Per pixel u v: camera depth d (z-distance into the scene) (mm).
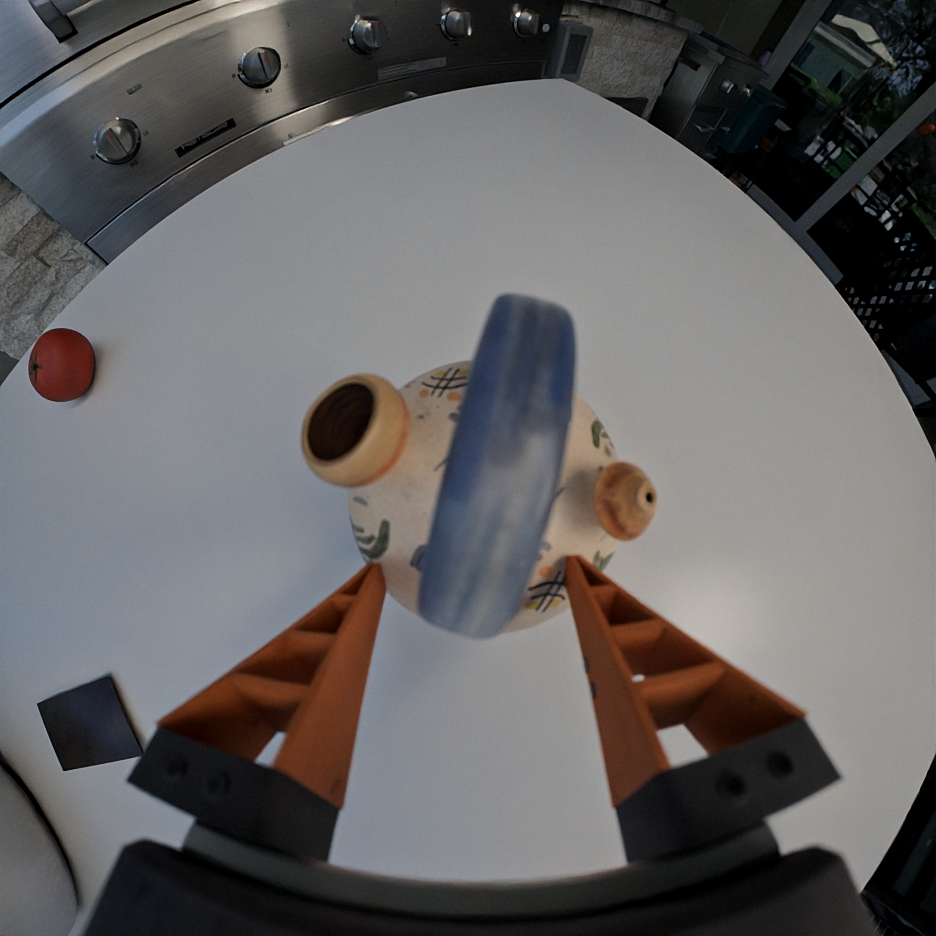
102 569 155
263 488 180
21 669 119
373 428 71
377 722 154
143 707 136
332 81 312
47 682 123
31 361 131
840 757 150
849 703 164
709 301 242
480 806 144
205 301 207
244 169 251
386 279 218
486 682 165
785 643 177
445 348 208
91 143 164
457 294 218
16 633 126
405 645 167
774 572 190
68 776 104
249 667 55
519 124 294
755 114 820
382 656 164
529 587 96
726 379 223
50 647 131
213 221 229
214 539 170
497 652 169
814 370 241
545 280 228
